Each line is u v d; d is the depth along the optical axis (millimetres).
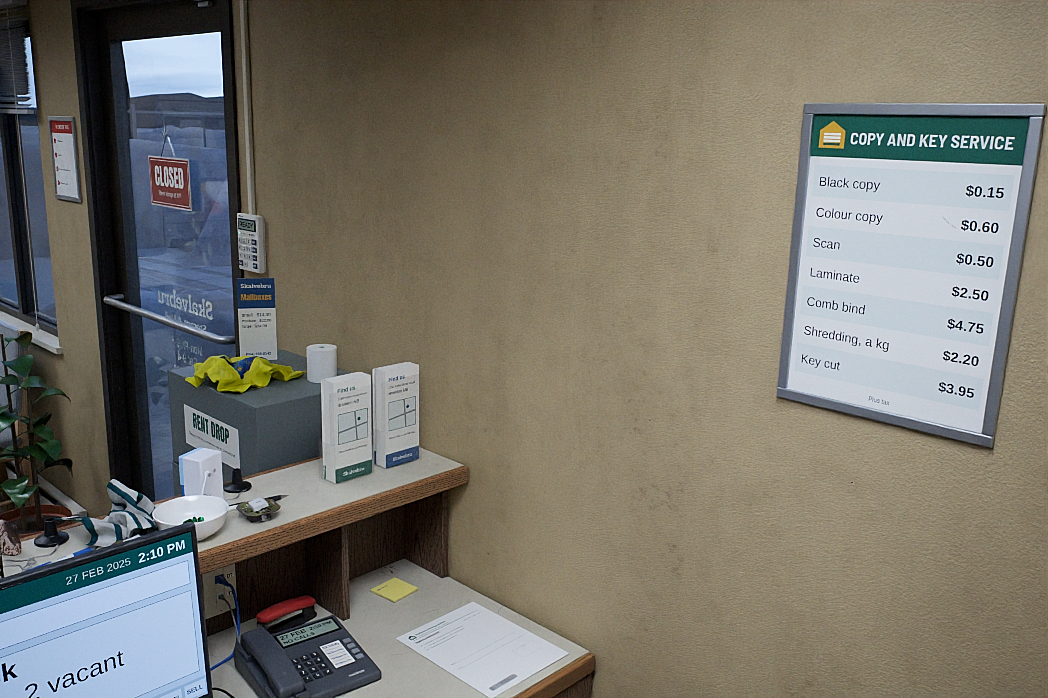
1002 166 1193
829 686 1492
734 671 1620
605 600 1812
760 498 1529
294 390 2140
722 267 1513
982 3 1184
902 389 1329
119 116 3162
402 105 2014
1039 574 1241
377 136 2092
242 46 2407
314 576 1987
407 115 2008
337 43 2143
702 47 1477
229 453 2120
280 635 1786
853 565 1430
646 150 1583
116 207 3254
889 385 1342
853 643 1450
